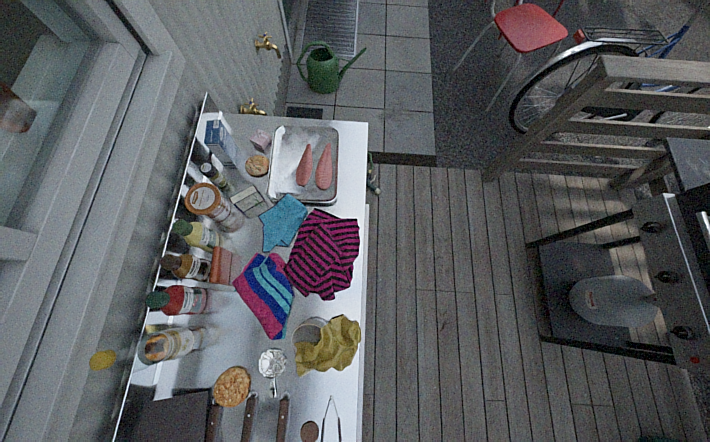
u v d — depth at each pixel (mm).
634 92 1193
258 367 735
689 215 944
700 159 1016
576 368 1570
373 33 2329
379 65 2221
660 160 1641
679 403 1533
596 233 1833
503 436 1454
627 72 1019
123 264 666
